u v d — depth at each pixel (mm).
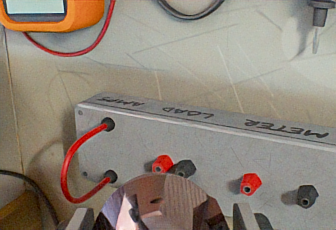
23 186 485
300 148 286
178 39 342
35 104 434
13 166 481
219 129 309
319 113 313
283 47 309
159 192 171
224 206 327
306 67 306
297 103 318
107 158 362
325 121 313
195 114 334
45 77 416
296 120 322
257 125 315
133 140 344
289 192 300
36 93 428
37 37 404
